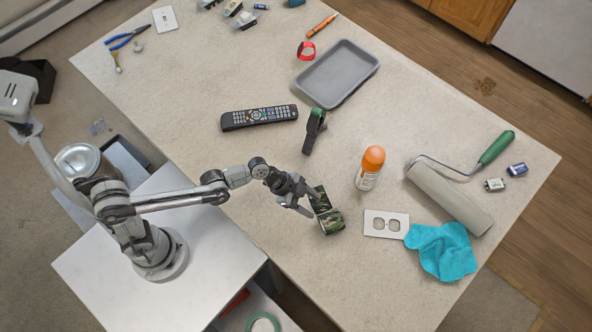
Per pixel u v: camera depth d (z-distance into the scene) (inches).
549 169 40.74
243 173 31.57
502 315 67.97
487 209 38.89
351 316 34.65
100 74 47.09
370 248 37.31
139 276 40.70
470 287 70.11
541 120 85.45
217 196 29.35
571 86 82.98
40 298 70.25
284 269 36.54
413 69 46.78
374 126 43.34
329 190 40.02
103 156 53.48
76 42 97.30
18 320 68.66
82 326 68.08
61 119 87.21
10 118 29.76
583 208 76.41
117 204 26.40
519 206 38.99
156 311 39.15
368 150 34.85
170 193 29.13
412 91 45.38
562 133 83.94
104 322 38.76
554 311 68.16
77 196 34.31
